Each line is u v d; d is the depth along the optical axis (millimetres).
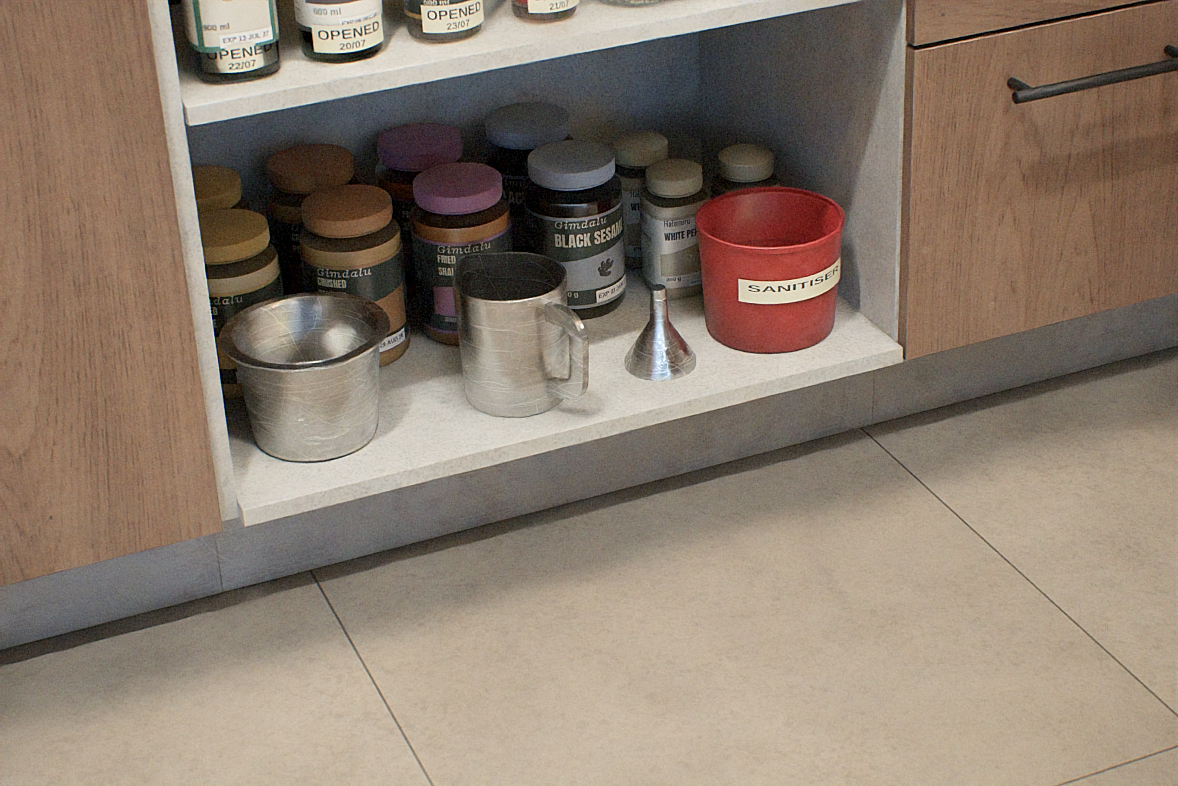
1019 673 1904
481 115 2427
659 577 2061
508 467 2138
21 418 1848
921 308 2177
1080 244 2223
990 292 2203
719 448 2229
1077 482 2176
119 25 1738
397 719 1886
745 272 2146
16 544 1897
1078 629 1958
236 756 1851
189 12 1817
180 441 1917
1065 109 2142
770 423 2241
